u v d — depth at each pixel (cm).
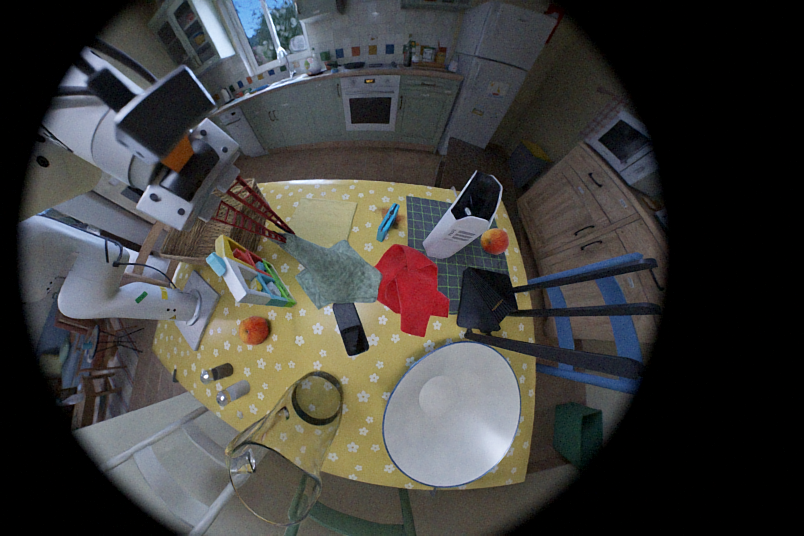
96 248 11.7
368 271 30.2
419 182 139.8
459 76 74.6
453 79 78.5
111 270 14.3
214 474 28.3
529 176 102.3
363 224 40.4
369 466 16.7
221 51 83.0
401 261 32.6
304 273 36.5
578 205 47.6
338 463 17.6
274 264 39.2
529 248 93.3
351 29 82.5
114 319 126.3
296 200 47.9
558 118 60.9
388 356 26.8
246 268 22.9
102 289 12.5
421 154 159.5
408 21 67.6
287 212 46.3
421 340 27.0
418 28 70.8
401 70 85.1
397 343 27.6
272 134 169.3
